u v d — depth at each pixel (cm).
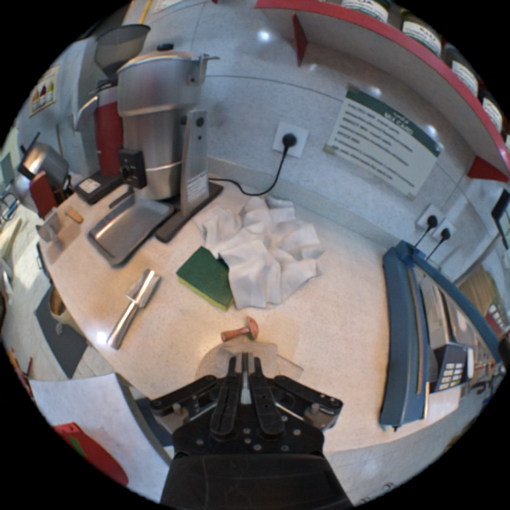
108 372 56.1
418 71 8.1
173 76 14.9
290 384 9.7
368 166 35.7
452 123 14.0
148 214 35.2
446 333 20.4
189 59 13.8
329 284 33.4
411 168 29.9
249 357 13.9
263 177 48.6
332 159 38.9
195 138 25.1
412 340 20.1
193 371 18.2
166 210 35.3
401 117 23.0
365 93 23.5
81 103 37.5
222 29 18.2
